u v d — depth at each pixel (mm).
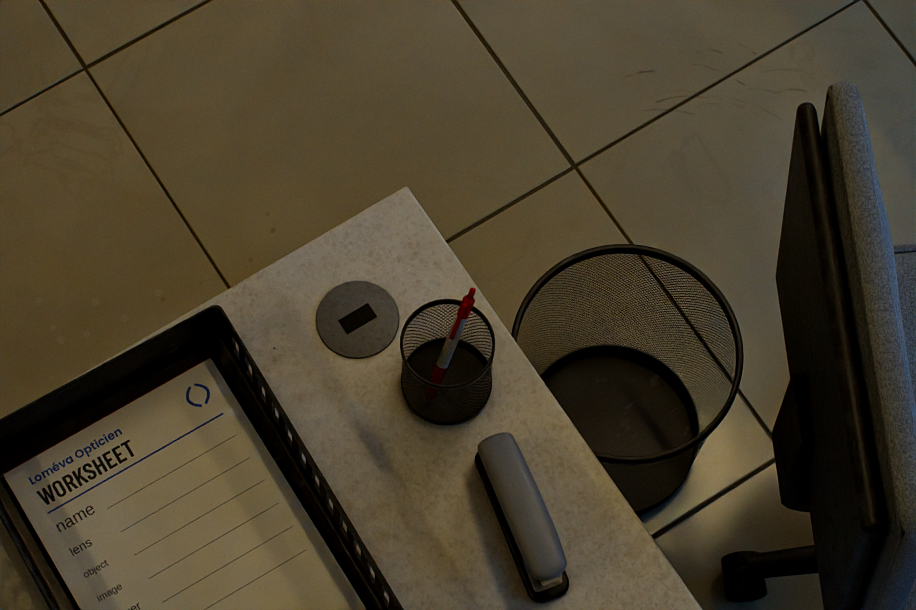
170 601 2074
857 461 2010
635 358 2972
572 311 3002
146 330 2985
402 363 2092
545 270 3023
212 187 3059
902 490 1980
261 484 2115
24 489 2110
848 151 2096
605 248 2718
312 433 2145
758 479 2923
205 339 2164
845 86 2123
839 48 3147
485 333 2183
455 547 2107
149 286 3007
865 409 2052
